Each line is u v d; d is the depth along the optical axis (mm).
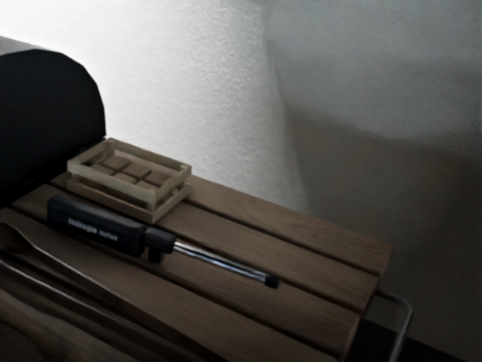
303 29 1172
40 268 678
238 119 1275
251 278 643
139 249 696
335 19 1137
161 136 1382
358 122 1147
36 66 809
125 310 613
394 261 1155
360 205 1171
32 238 725
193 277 676
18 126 800
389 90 1108
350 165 1168
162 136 1381
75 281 648
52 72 837
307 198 1225
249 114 1260
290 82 1203
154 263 695
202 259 665
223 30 1259
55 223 741
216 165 1321
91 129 936
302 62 1183
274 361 572
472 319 1099
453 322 1117
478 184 1057
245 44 1239
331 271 700
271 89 1226
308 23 1165
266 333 604
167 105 1360
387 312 1178
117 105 1432
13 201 815
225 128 1294
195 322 613
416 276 1138
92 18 1428
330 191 1197
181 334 577
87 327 598
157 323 592
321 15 1149
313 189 1215
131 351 573
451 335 1123
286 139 1227
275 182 1255
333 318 629
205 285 665
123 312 625
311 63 1175
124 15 1380
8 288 643
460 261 1093
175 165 839
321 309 641
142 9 1352
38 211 777
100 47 1430
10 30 1570
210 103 1303
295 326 616
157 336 593
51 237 729
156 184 811
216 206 812
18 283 639
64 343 530
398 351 630
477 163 1052
